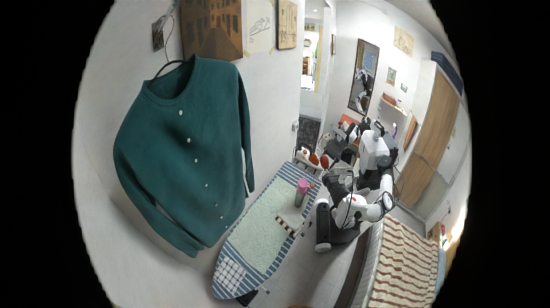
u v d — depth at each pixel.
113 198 0.178
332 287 1.076
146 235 0.330
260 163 1.000
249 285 0.556
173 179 0.297
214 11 0.307
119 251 0.107
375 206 0.458
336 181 0.576
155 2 0.123
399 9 0.558
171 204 0.312
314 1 2.257
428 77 0.586
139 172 0.197
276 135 1.066
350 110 2.178
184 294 0.318
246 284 0.559
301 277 1.218
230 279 0.565
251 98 0.690
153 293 0.150
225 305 0.596
